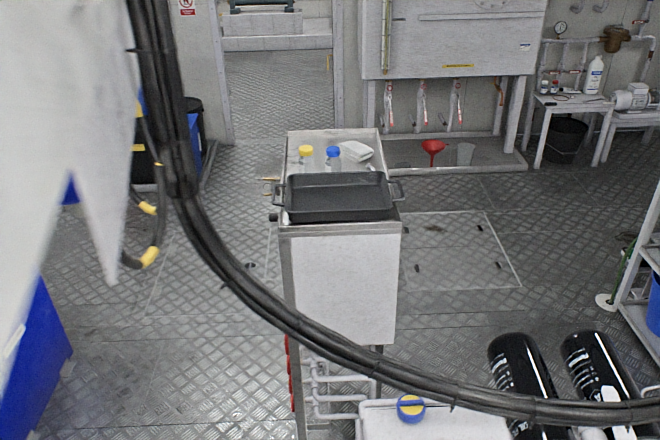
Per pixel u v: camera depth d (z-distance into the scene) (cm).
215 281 272.2
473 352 228.4
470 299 256.6
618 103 355.4
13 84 25.0
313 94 499.9
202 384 217.3
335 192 143.8
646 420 99.4
